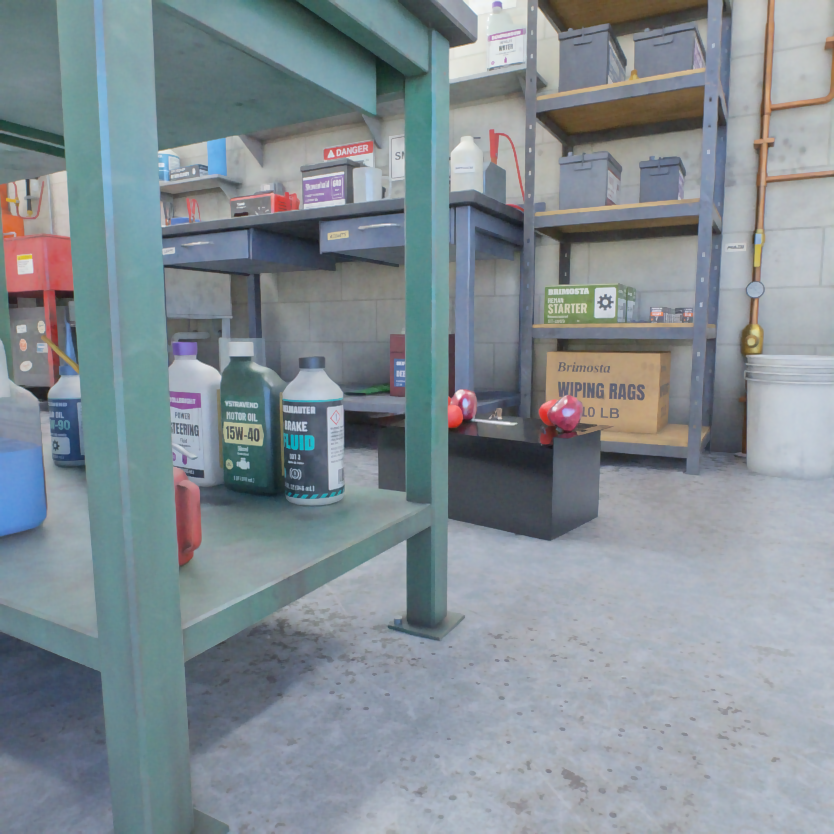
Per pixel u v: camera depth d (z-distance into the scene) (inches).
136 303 19.29
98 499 19.99
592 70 84.19
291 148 128.04
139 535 19.88
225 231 103.08
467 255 82.76
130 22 18.48
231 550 29.46
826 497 69.80
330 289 127.38
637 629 38.83
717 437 96.69
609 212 82.78
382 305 122.09
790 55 86.73
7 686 32.45
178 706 21.63
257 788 25.22
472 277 83.98
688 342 97.16
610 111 89.67
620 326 83.79
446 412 38.16
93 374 19.41
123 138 18.55
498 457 57.88
